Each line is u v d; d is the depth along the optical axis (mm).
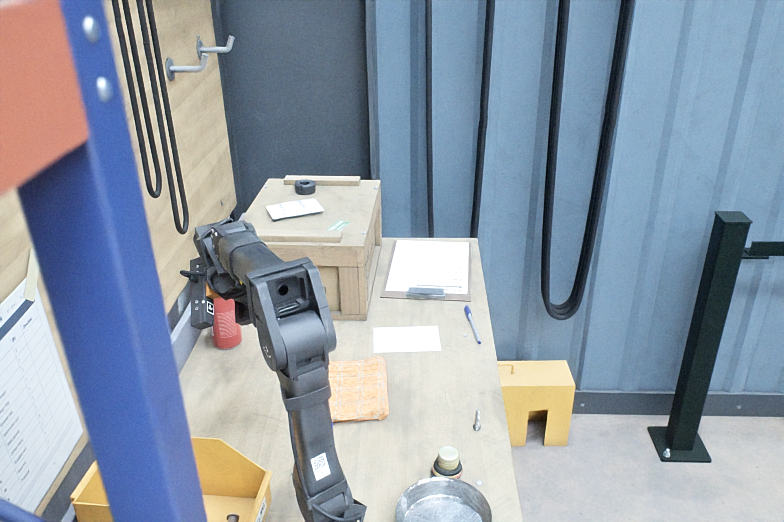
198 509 422
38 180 292
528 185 2249
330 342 887
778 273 2365
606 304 2450
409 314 1648
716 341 2245
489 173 2224
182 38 1513
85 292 318
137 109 1170
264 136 2063
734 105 2097
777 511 2230
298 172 2113
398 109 2146
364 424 1300
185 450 398
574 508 2252
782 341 2495
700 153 2175
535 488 2331
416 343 1537
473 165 2220
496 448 1237
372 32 1844
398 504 1073
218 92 1783
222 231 1029
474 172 2229
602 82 2083
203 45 1646
